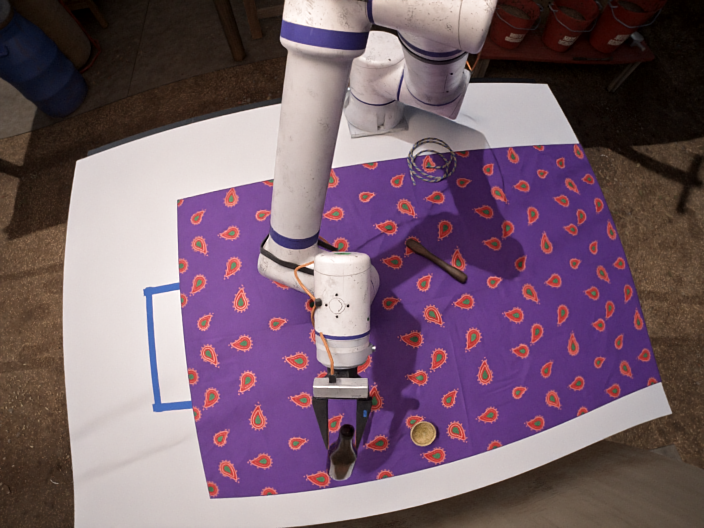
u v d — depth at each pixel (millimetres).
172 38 2353
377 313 1006
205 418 931
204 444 910
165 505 854
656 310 1689
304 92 508
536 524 933
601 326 973
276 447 909
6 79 1801
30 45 1728
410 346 979
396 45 908
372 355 975
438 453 894
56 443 1548
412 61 597
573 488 1091
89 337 997
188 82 2192
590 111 2098
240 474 886
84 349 986
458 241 1060
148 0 2551
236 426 925
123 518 838
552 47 1836
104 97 2204
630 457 1178
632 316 977
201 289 1034
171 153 1173
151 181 1144
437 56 506
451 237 1064
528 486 1267
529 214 1082
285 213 666
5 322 1744
